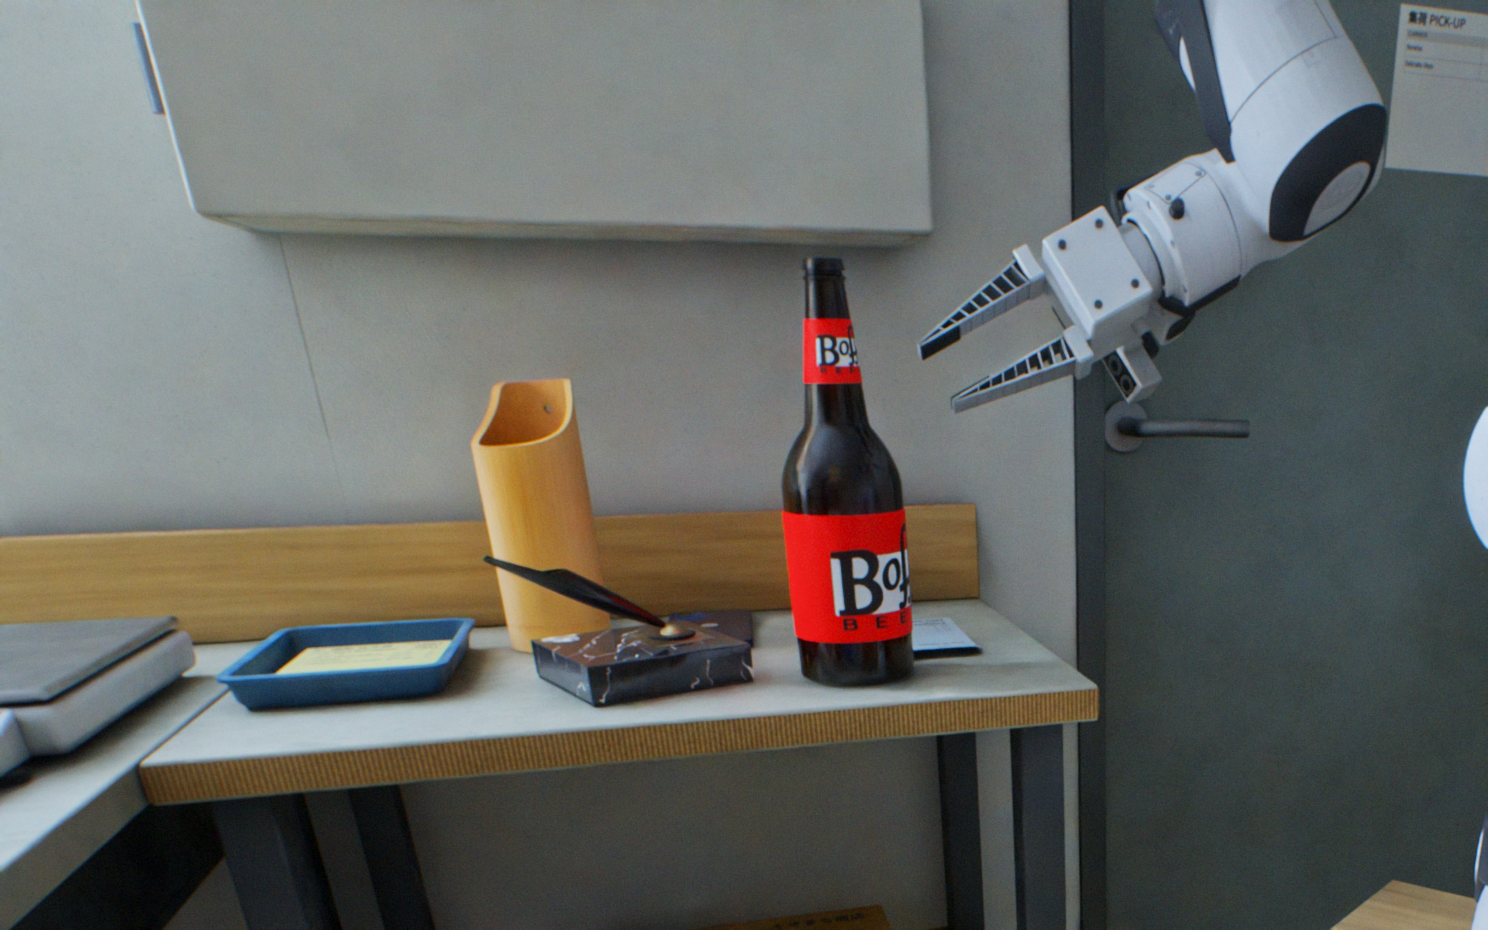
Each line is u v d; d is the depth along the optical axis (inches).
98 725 30.58
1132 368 39.25
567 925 50.37
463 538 42.78
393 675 34.26
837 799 51.89
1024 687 36.06
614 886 50.35
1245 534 58.56
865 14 36.89
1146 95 49.90
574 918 50.34
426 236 39.98
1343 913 69.16
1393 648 63.53
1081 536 50.64
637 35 35.38
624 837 49.70
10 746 28.02
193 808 38.43
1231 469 57.11
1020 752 37.53
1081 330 34.73
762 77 36.70
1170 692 60.53
